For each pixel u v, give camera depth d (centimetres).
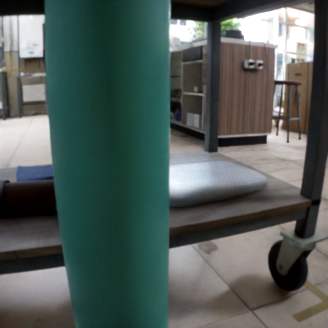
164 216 27.3
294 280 75.3
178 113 347.9
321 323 66.7
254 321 69.6
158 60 22.9
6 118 513.9
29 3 80.6
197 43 275.5
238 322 69.6
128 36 20.7
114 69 20.9
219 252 102.1
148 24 21.3
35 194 56.7
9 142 292.3
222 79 250.5
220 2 92.8
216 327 68.3
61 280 85.2
